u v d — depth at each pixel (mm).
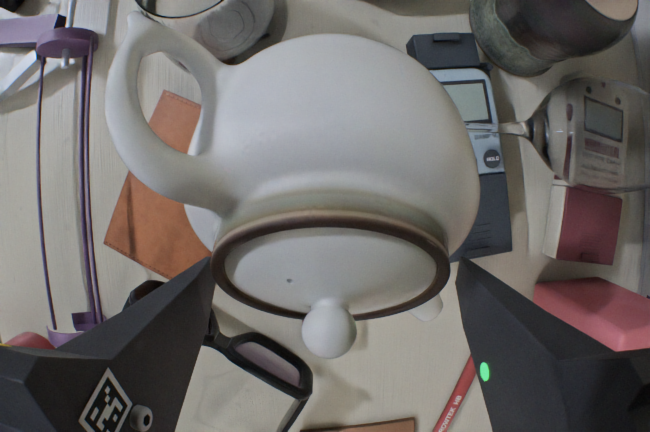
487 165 270
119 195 293
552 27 191
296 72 90
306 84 88
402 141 87
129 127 78
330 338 99
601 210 278
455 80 263
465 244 281
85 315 311
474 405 332
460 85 263
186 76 288
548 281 315
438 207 99
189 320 108
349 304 108
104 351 76
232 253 102
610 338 203
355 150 86
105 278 311
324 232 90
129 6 277
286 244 93
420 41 260
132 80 82
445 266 101
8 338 321
